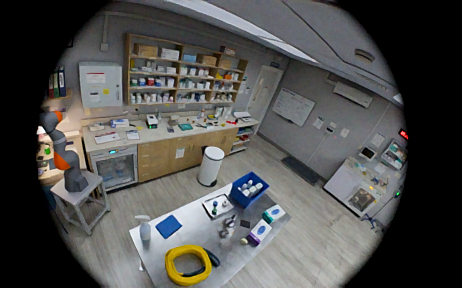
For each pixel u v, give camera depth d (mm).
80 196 1491
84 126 2052
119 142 2010
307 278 2051
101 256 1633
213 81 2868
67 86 1672
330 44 1025
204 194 2866
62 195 1416
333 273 2165
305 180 4094
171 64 2394
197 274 1061
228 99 3471
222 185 3165
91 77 1610
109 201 2235
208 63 2585
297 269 2145
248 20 1224
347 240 2783
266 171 3952
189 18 2141
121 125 2270
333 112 3808
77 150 1896
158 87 2292
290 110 4607
